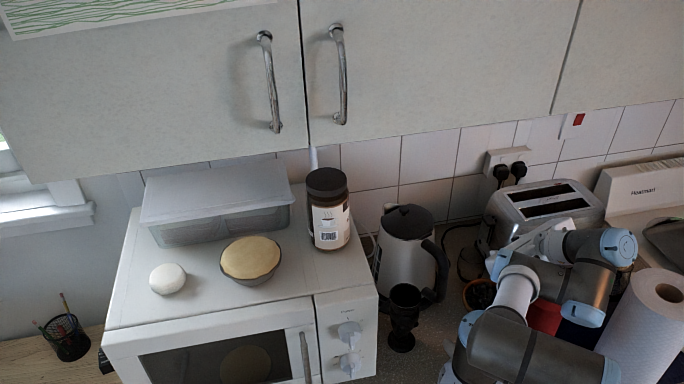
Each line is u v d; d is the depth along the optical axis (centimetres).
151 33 56.5
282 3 57.5
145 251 90.2
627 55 72.5
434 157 118.7
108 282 122.8
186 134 65.5
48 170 64.6
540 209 111.1
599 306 72.2
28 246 110.9
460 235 130.3
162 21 55.9
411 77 67.3
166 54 58.4
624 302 87.2
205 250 89.9
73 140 62.7
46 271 116.5
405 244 99.8
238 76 62.0
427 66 66.7
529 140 121.6
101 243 114.7
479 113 73.5
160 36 56.9
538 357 57.1
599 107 77.7
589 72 73.0
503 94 72.3
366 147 112.6
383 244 103.4
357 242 90.5
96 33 55.2
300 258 87.6
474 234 130.4
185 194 90.0
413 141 114.3
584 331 104.6
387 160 116.2
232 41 59.0
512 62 69.1
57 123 60.8
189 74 60.5
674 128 129.8
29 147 62.0
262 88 63.7
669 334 81.3
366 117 69.8
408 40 63.7
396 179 120.5
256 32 59.0
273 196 88.7
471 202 131.2
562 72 72.2
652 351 84.9
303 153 110.0
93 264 118.2
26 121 59.8
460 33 64.7
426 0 60.9
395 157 116.2
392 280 106.1
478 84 70.3
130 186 105.9
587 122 120.8
